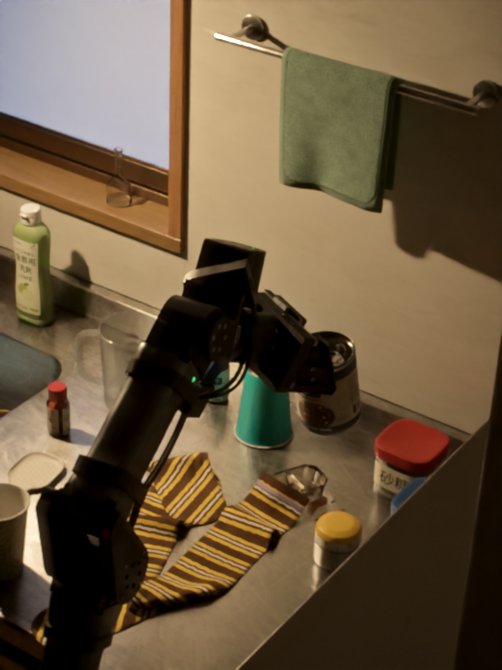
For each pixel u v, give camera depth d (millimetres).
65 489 1485
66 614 1519
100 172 2523
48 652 1534
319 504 2153
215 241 1619
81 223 2498
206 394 1582
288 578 2020
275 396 2226
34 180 2530
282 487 2124
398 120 1994
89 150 2523
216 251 1616
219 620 1947
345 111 2009
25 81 2551
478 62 1950
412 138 2056
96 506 1469
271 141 2198
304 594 1994
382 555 760
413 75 2014
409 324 2194
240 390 2388
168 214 2364
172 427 2298
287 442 2271
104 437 1508
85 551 1510
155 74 2381
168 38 2335
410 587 740
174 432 1560
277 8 2093
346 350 1792
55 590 1523
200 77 2223
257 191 2253
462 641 134
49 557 1517
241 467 2220
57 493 1485
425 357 2203
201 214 2336
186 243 2381
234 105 2209
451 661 699
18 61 2541
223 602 1976
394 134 2005
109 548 1461
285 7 2085
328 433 1817
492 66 1940
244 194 2270
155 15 2330
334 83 2000
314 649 702
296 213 2228
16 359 2503
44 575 2007
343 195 2065
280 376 1688
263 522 2085
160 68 2369
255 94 2178
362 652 701
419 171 2072
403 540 770
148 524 2083
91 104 2487
